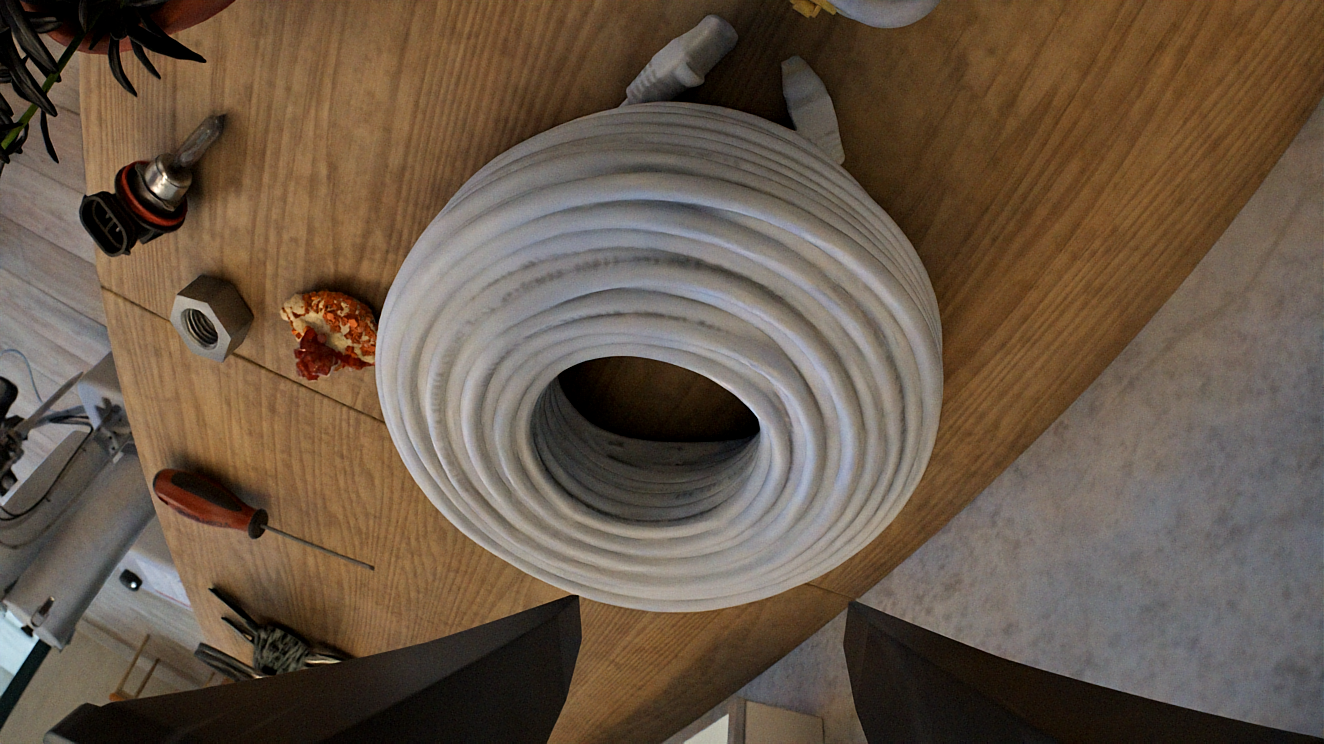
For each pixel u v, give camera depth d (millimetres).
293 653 400
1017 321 192
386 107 171
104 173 189
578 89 164
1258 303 142
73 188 1017
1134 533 163
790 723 267
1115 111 146
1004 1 135
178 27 89
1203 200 156
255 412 261
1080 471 195
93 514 962
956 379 209
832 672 288
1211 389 152
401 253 202
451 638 78
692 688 372
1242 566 123
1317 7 110
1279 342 132
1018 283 184
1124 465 177
